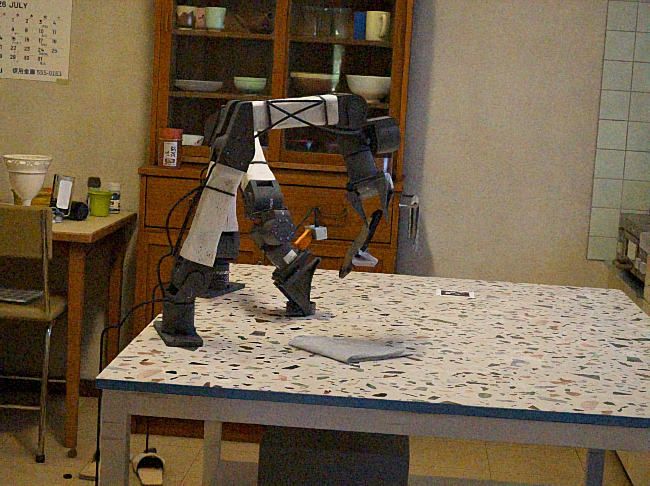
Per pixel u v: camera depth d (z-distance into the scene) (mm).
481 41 4850
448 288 3357
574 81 4842
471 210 4931
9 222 4162
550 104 4860
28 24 4969
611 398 2268
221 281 3072
